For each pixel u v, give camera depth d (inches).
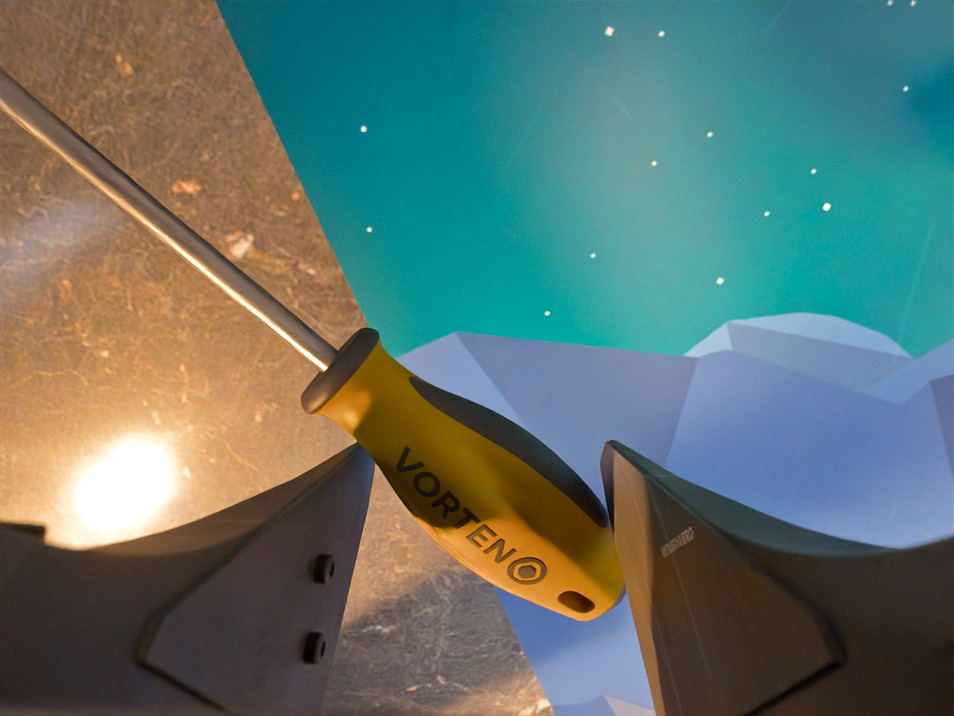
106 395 10.65
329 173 9.15
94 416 10.83
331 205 9.35
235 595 2.85
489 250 9.74
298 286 9.92
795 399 11.12
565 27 8.41
